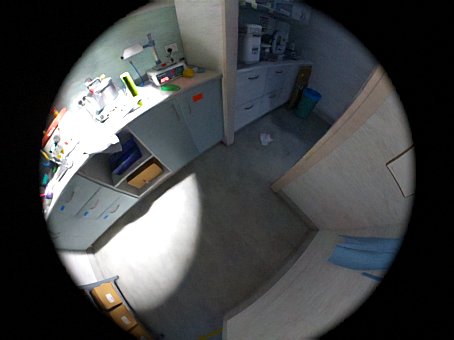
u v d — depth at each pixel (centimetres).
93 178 52.8
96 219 69.9
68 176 34.1
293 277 63.4
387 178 23.7
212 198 118.1
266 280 81.5
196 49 63.3
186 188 123.0
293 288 53.3
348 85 100.6
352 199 45.4
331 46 77.1
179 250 95.4
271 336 25.6
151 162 120.5
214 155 140.6
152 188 120.0
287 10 51.4
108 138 44.5
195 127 93.5
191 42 59.8
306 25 73.3
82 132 50.5
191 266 89.0
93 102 39.1
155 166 101.4
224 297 75.6
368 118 22.2
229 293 77.5
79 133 45.4
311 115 180.6
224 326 49.6
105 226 84.5
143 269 83.6
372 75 12.8
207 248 97.0
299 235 98.9
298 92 152.3
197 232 103.5
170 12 35.3
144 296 69.3
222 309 69.5
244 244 98.3
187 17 39.6
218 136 126.7
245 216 109.8
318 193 68.0
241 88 91.0
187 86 59.6
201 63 72.8
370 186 33.0
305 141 150.9
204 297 75.3
